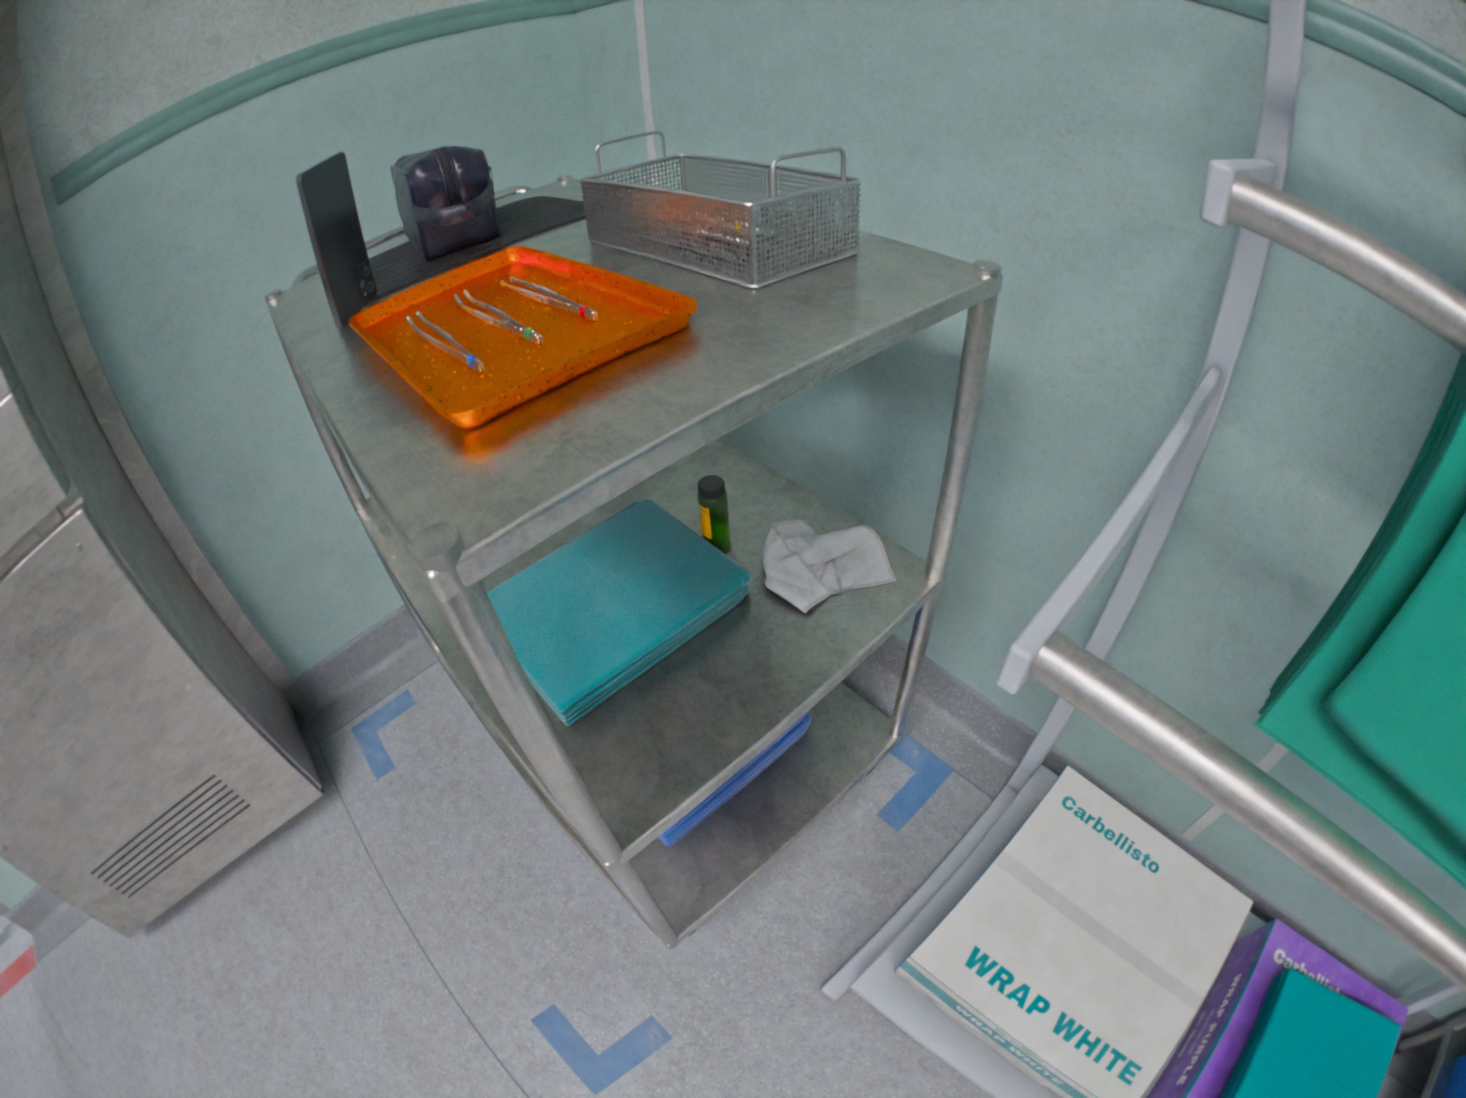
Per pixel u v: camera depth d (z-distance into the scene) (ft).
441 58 2.460
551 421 1.138
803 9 1.962
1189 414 1.314
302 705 3.871
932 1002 2.354
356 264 1.641
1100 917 2.212
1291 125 0.933
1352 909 1.929
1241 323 1.378
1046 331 2.153
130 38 1.123
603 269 1.560
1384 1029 1.261
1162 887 2.249
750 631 2.332
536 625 2.215
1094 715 0.847
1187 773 0.749
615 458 1.044
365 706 4.035
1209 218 0.655
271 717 3.153
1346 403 1.366
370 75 2.254
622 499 2.881
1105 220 1.727
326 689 3.992
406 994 2.659
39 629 1.570
